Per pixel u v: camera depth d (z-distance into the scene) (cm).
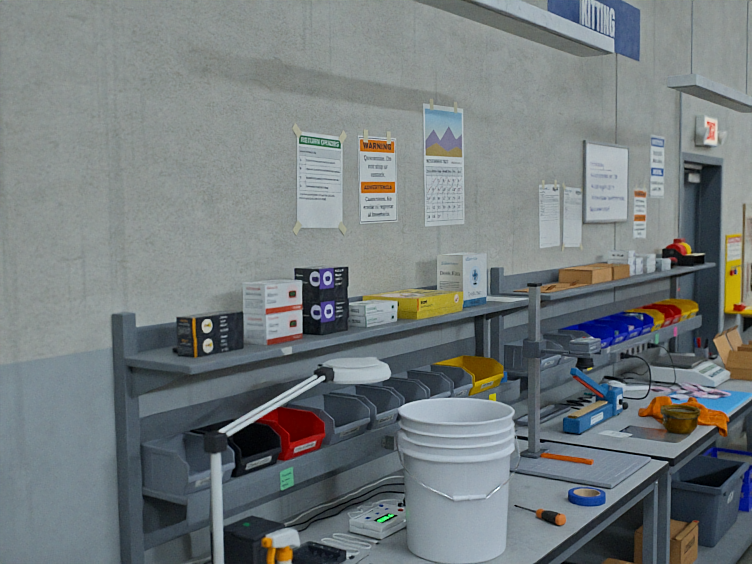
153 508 219.9
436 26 318.9
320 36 266.3
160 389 221.1
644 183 504.9
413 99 308.6
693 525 407.3
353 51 279.8
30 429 191.8
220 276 236.5
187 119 224.9
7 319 186.4
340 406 268.3
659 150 523.5
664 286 541.3
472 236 346.0
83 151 200.1
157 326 218.5
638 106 492.2
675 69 543.3
